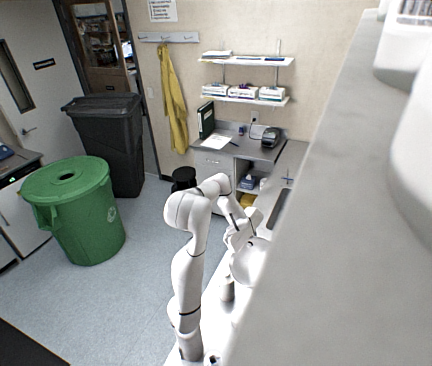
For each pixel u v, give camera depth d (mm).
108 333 1972
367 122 125
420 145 65
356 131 118
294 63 2059
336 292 56
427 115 64
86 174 2216
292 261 64
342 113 135
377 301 54
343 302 55
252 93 2141
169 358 1010
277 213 1885
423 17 137
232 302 1177
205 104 2479
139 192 3322
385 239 67
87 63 4523
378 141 109
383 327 50
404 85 155
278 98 2081
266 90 2089
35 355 1866
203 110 2393
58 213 2033
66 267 2491
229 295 1154
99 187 2149
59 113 3055
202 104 2646
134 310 2106
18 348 1912
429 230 62
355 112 135
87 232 2242
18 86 2726
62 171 2257
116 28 3897
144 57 2651
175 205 607
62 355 1867
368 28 383
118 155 2881
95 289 2281
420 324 50
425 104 64
